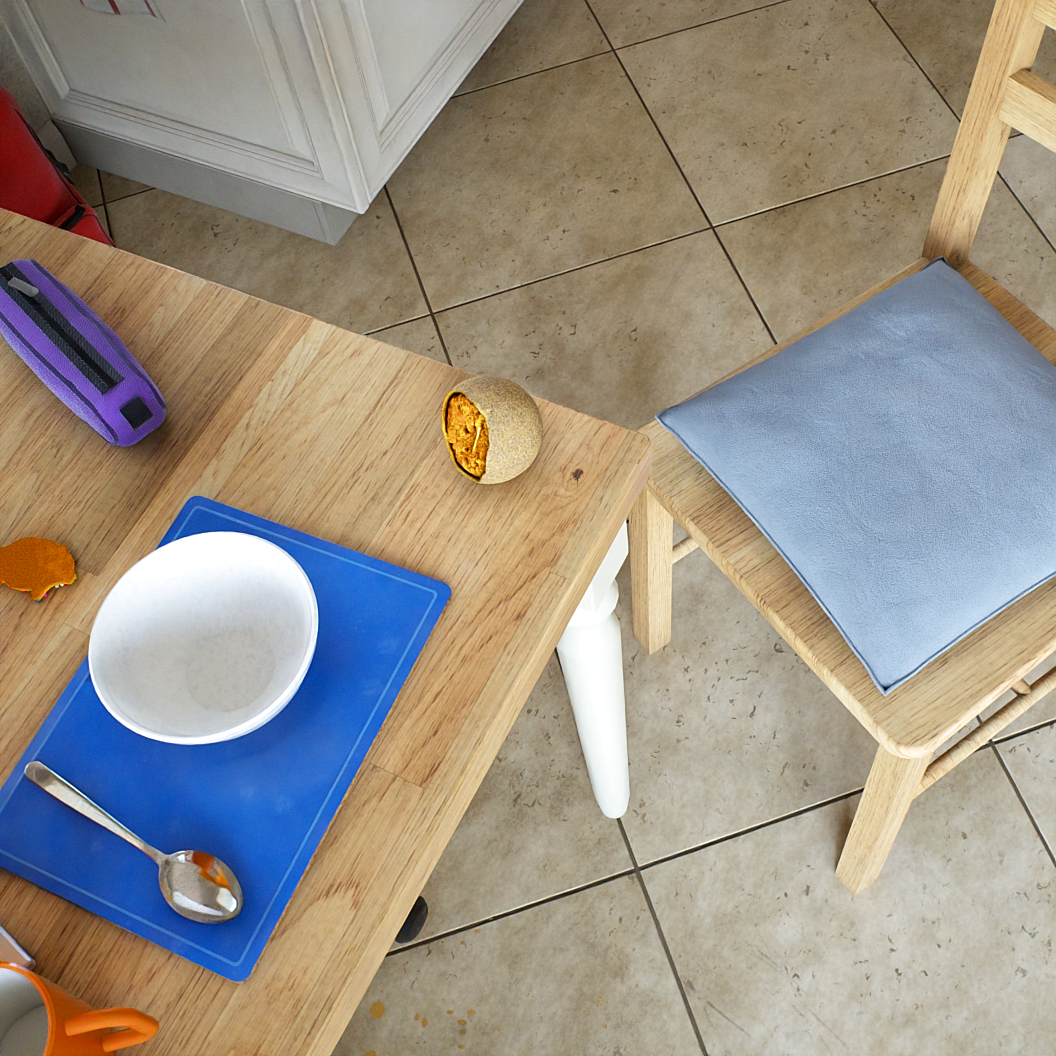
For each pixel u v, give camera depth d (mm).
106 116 2119
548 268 2047
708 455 1239
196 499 959
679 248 2041
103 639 842
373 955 799
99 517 967
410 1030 1490
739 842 1562
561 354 1959
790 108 2173
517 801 1616
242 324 1048
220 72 1877
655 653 1698
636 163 2143
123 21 1883
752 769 1606
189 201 2205
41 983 701
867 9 2280
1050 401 1191
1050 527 1138
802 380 1232
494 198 2135
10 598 939
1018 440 1166
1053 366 1233
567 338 1973
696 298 1987
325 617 899
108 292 1081
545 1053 1463
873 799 1282
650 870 1556
